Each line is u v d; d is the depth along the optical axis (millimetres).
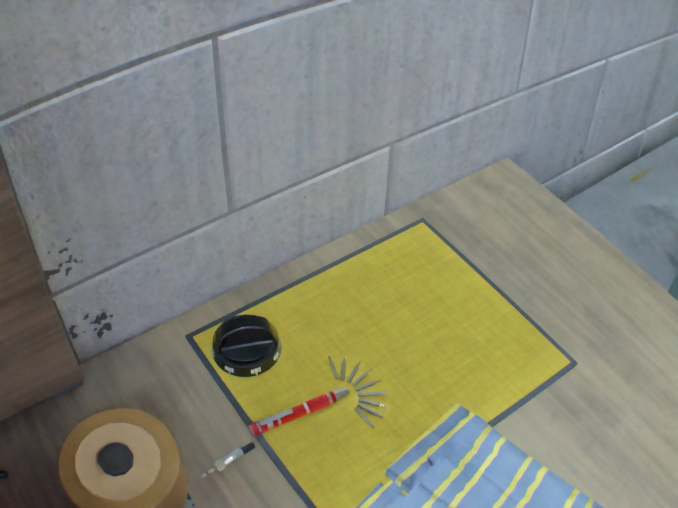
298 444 651
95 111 548
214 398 688
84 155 567
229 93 619
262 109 654
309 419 670
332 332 741
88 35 500
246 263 777
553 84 913
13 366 592
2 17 444
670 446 646
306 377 703
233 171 682
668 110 1197
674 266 981
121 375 702
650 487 616
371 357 720
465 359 719
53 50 489
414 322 751
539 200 890
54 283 631
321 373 706
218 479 628
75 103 531
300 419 670
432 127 824
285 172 725
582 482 624
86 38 501
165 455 585
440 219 862
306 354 721
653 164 1144
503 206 881
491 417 672
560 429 666
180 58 565
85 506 547
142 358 718
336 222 825
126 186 615
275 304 765
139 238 663
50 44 484
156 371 707
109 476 566
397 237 835
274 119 671
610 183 1104
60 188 572
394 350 726
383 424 667
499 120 890
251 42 597
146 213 649
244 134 661
